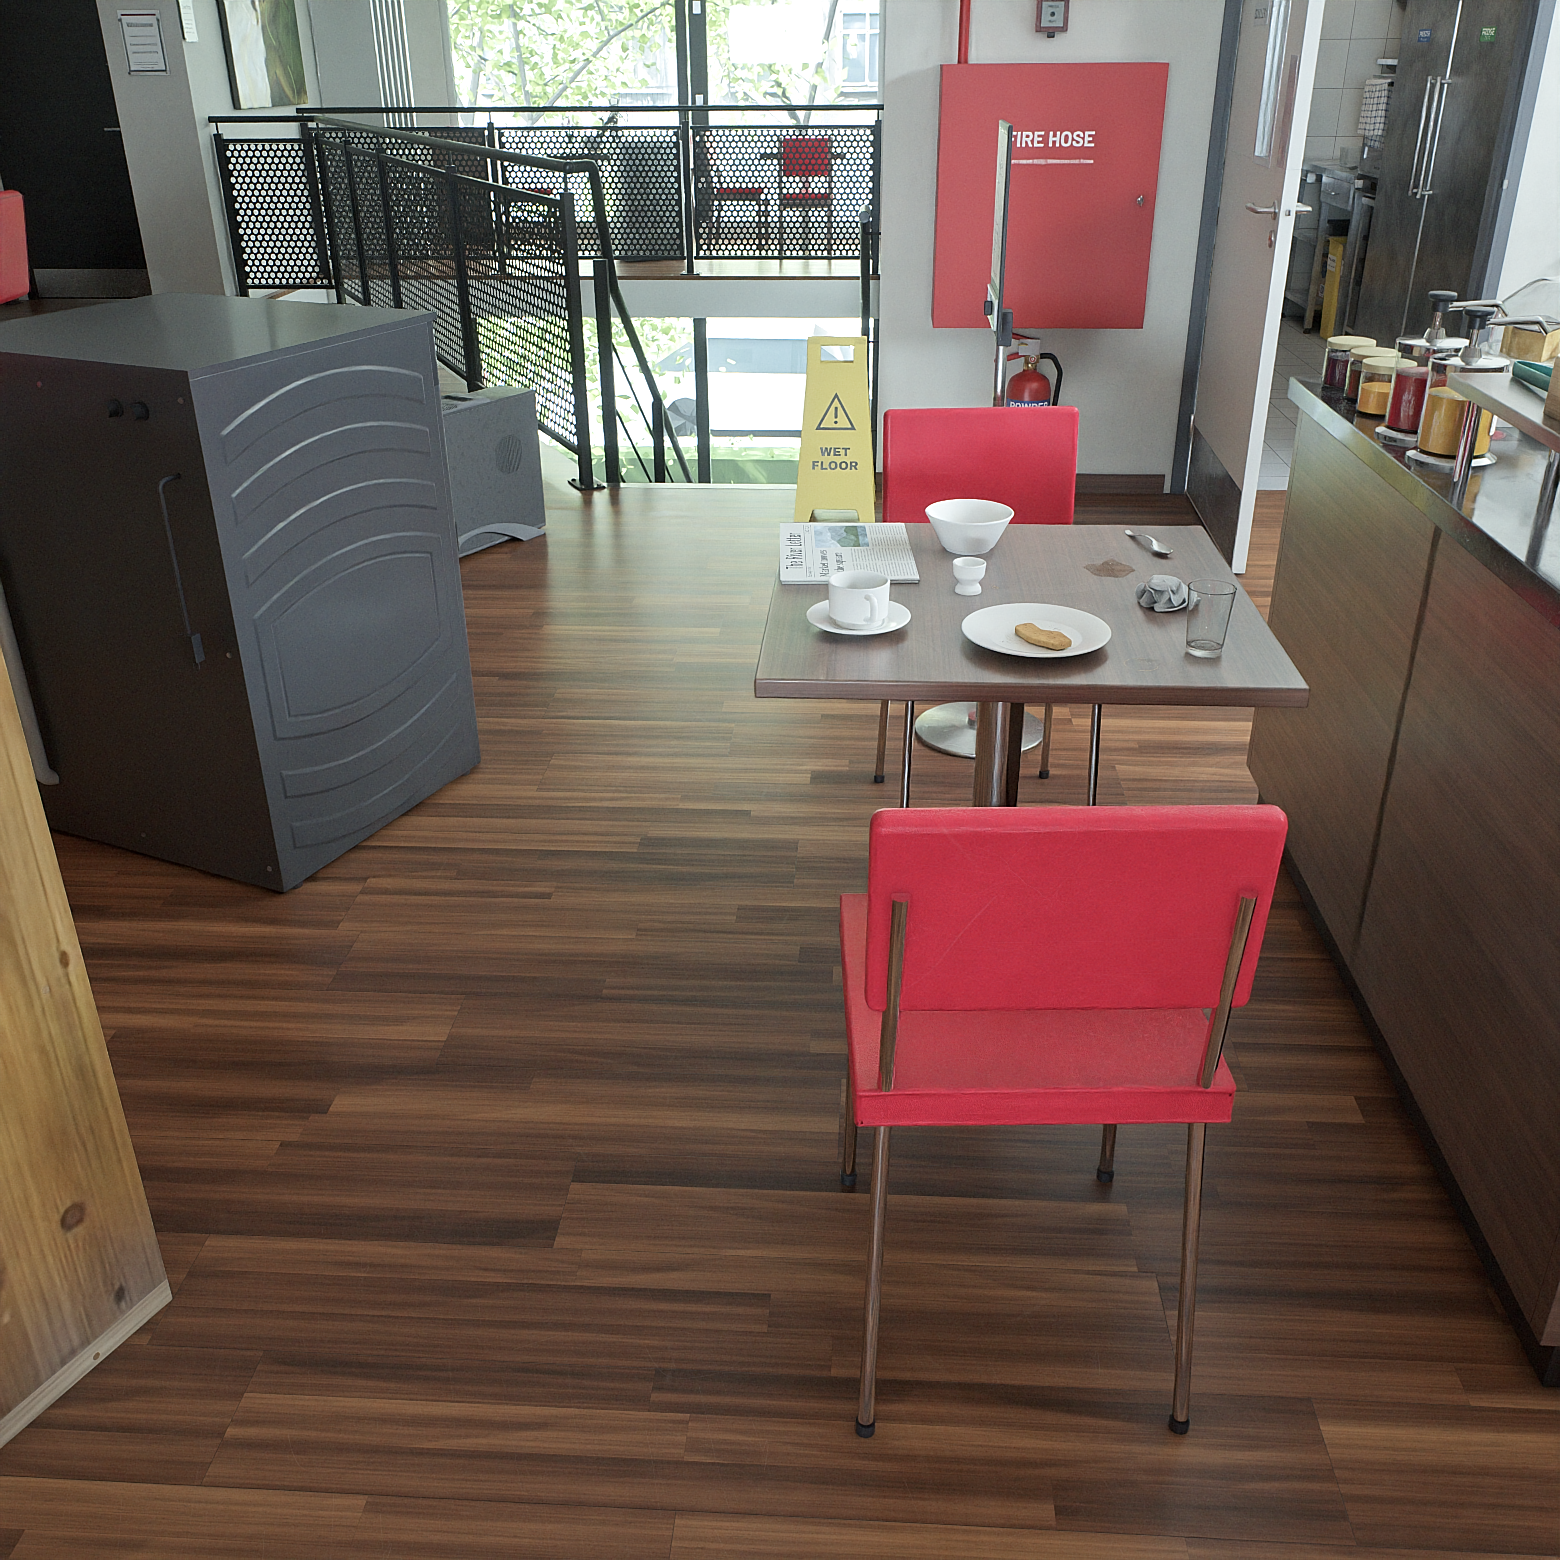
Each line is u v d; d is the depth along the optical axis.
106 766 2.887
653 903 2.787
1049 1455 1.686
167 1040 2.410
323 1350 1.830
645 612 4.237
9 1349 1.688
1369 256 6.868
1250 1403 1.748
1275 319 4.153
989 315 3.036
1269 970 2.569
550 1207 2.054
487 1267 1.954
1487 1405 1.743
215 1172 2.124
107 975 2.582
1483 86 5.603
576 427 5.401
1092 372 5.163
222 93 9.214
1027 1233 2.002
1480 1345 1.824
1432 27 6.138
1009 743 2.227
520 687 3.742
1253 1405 1.746
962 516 2.377
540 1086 2.295
